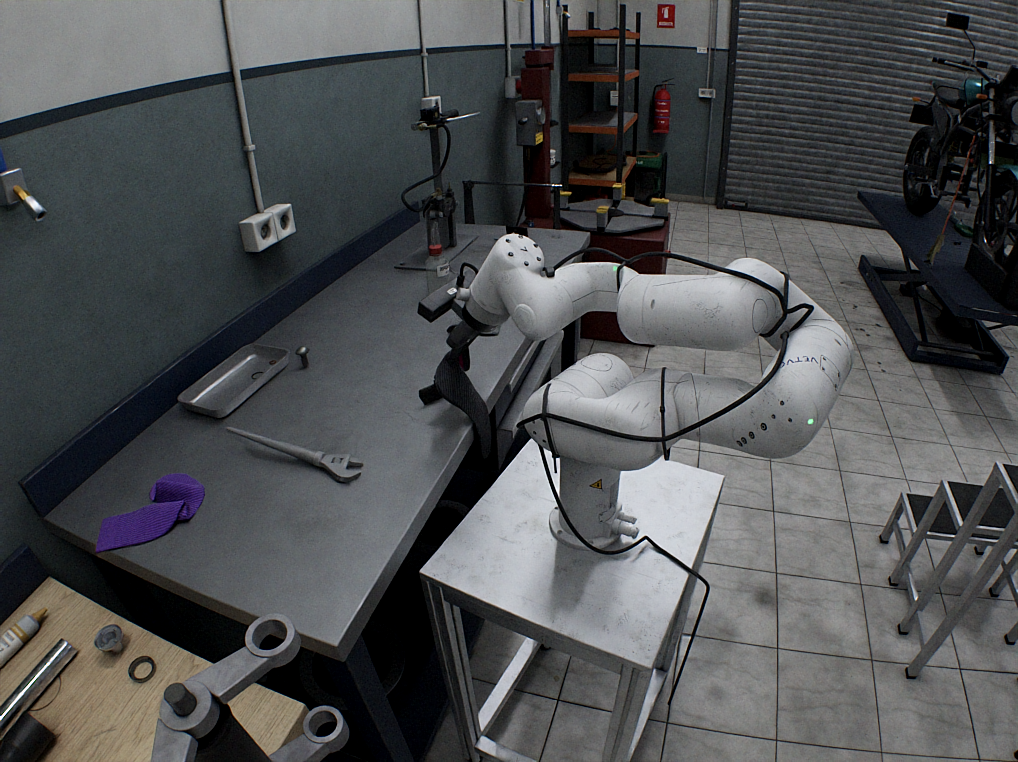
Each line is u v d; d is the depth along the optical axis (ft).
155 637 2.476
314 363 4.069
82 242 2.873
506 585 2.813
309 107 4.674
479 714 4.251
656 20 15.406
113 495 2.888
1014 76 7.068
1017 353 9.585
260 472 3.068
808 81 14.807
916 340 9.267
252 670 1.440
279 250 4.681
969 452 7.218
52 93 2.462
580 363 2.612
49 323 2.745
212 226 3.888
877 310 11.238
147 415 3.426
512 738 4.476
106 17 2.636
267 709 2.204
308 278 4.961
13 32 2.143
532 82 8.881
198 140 3.582
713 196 17.796
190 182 3.599
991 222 7.678
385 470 3.073
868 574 5.658
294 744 1.793
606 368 2.572
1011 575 4.892
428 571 2.898
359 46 5.171
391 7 5.543
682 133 17.038
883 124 14.652
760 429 1.934
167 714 1.292
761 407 1.910
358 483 2.988
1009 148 7.691
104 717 2.080
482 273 2.666
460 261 5.663
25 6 2.157
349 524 2.736
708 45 15.350
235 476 3.039
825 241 15.022
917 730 4.088
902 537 5.548
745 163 16.679
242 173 4.076
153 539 2.618
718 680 4.821
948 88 9.495
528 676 4.997
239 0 3.586
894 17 13.032
